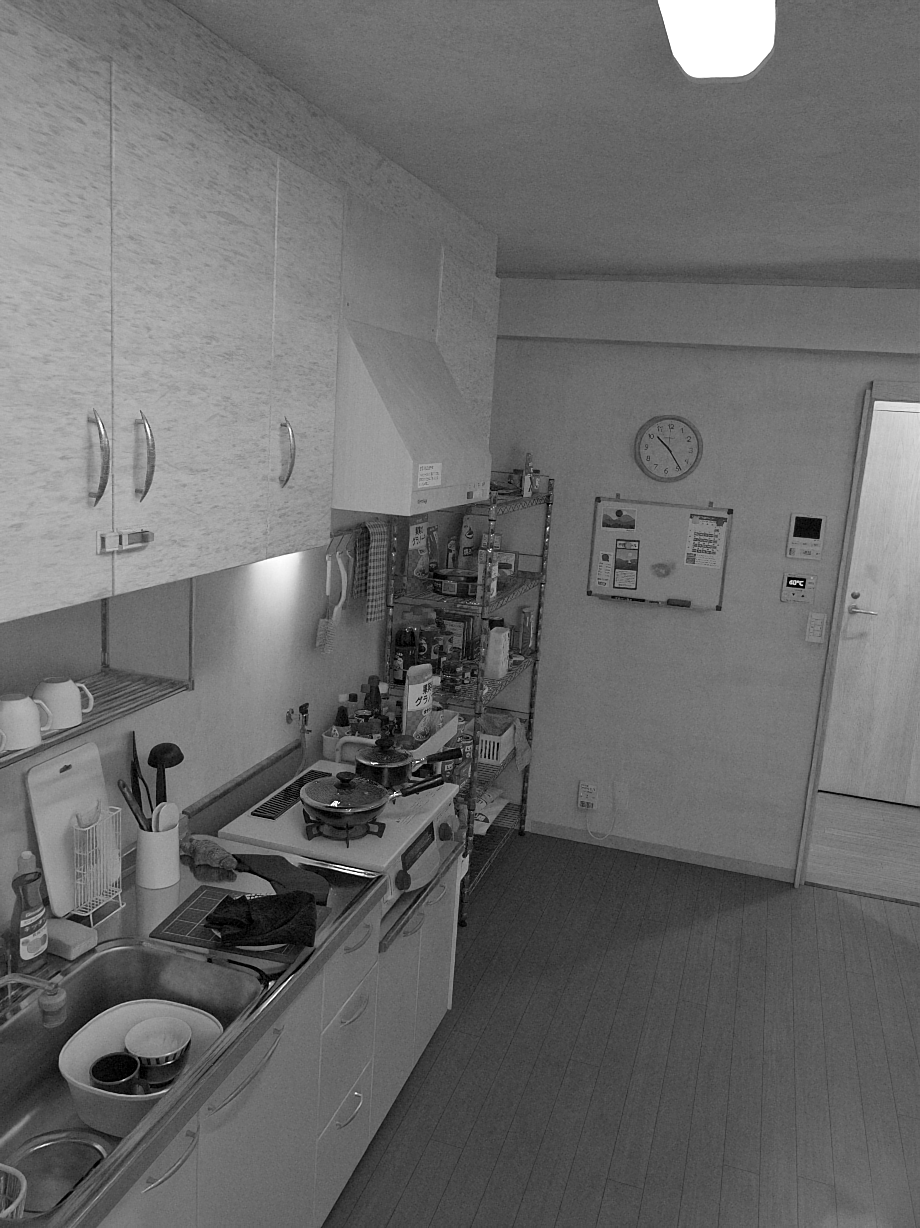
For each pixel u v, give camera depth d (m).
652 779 4.221
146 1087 1.650
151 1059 1.709
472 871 3.706
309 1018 1.916
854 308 3.493
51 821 1.874
